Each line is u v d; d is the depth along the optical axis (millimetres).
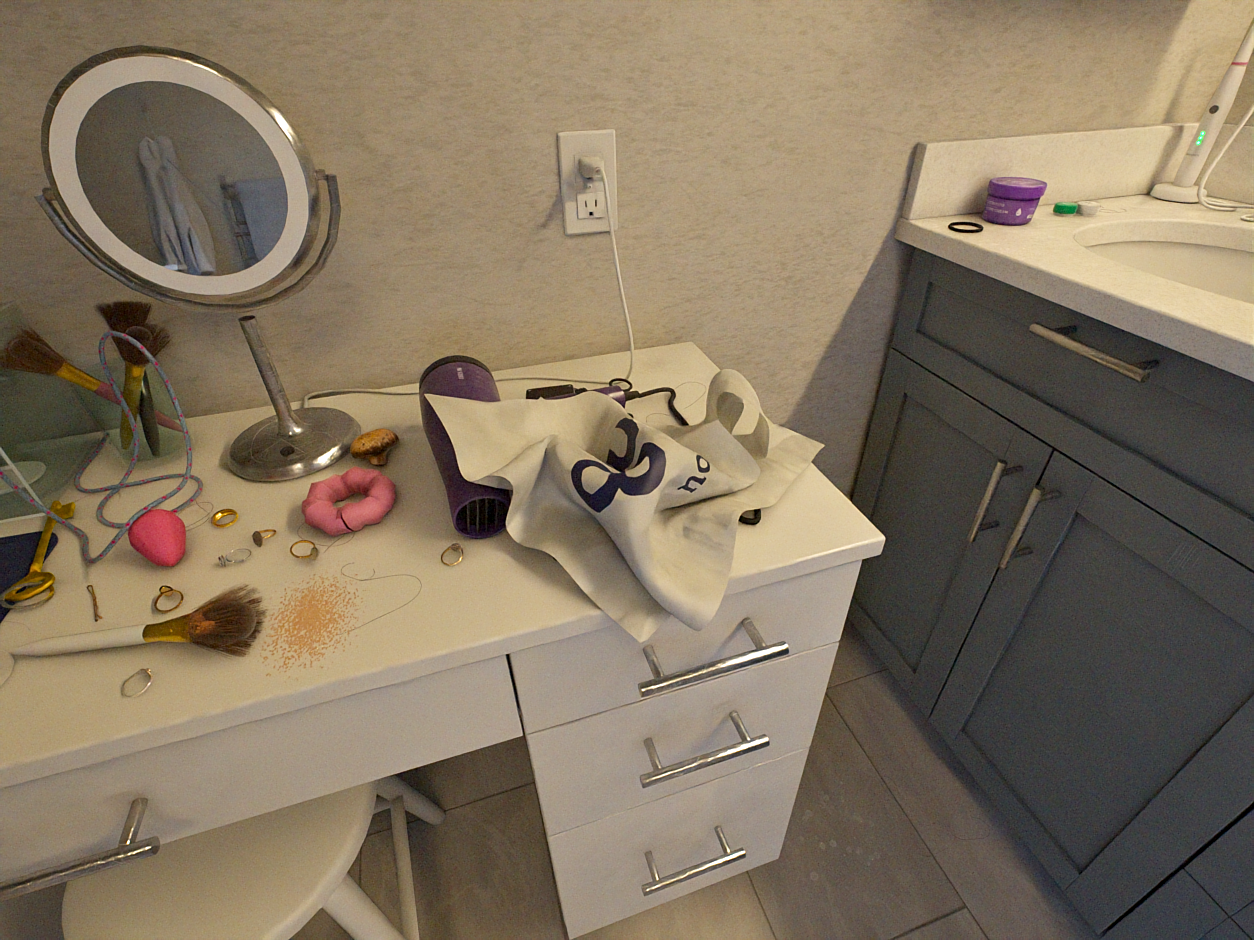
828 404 1065
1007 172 890
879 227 901
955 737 1034
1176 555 643
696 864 756
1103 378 688
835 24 729
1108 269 694
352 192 670
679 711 610
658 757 603
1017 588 849
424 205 699
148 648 453
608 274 812
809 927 934
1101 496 709
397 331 767
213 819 483
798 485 602
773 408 1031
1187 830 687
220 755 447
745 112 752
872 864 1003
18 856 440
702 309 885
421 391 639
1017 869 994
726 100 738
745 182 801
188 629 440
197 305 565
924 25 761
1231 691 625
